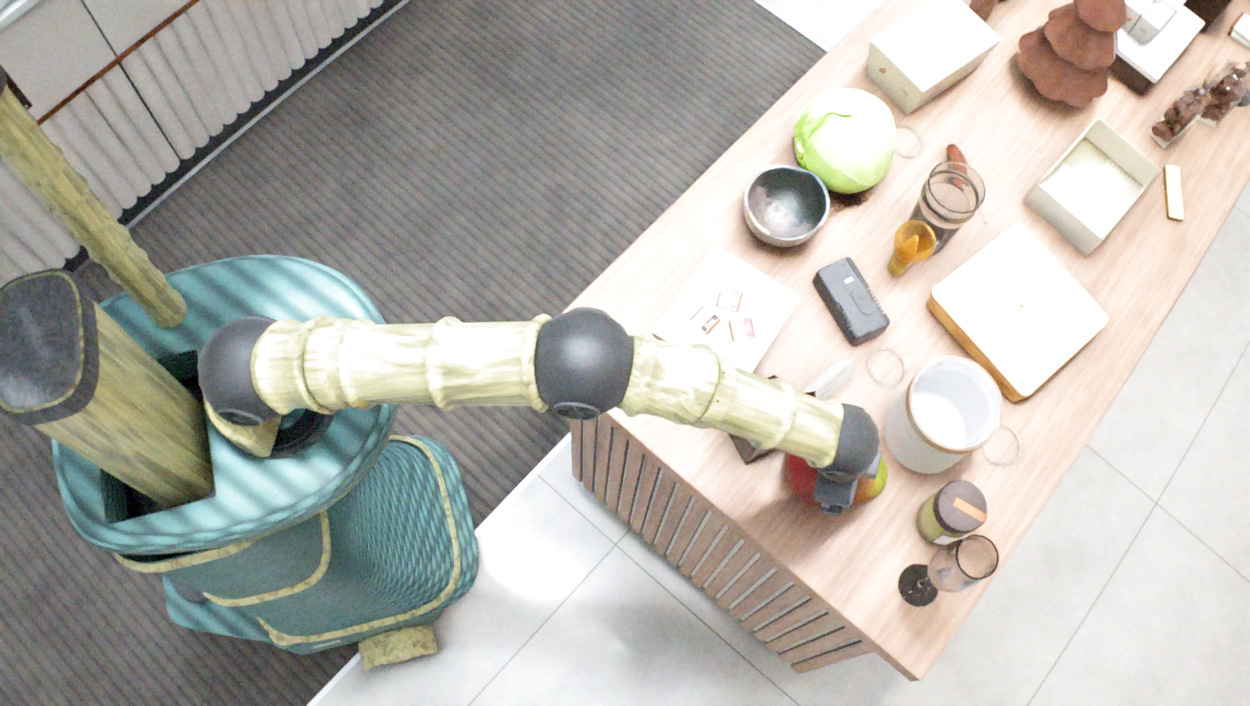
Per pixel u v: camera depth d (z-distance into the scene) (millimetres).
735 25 2643
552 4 2638
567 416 908
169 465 1054
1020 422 1390
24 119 795
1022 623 2062
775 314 1424
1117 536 2147
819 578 1289
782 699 1979
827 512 1212
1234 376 2322
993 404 1276
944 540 1276
